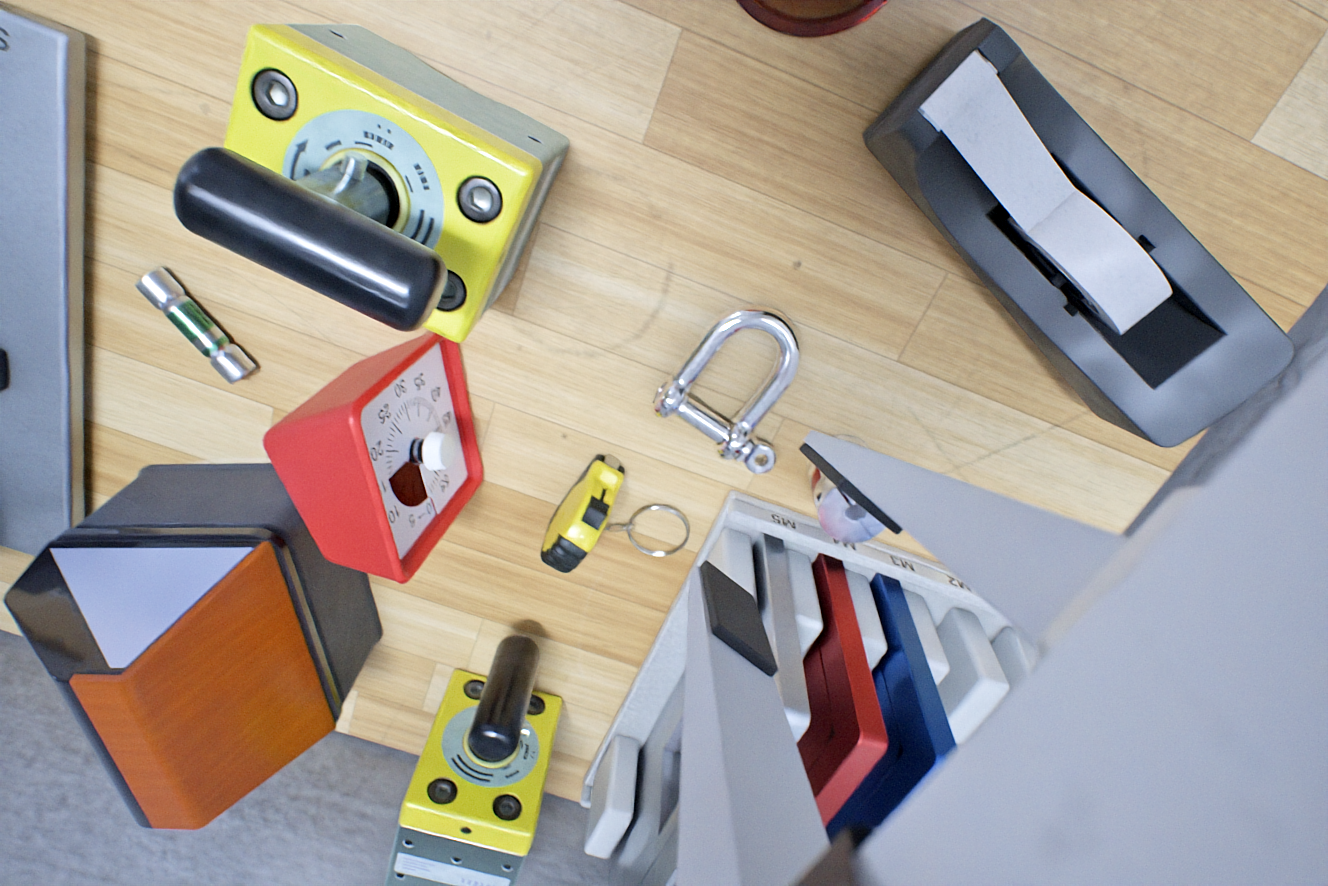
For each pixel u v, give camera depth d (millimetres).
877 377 323
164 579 294
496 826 349
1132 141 273
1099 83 264
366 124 216
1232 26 254
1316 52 256
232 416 348
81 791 378
